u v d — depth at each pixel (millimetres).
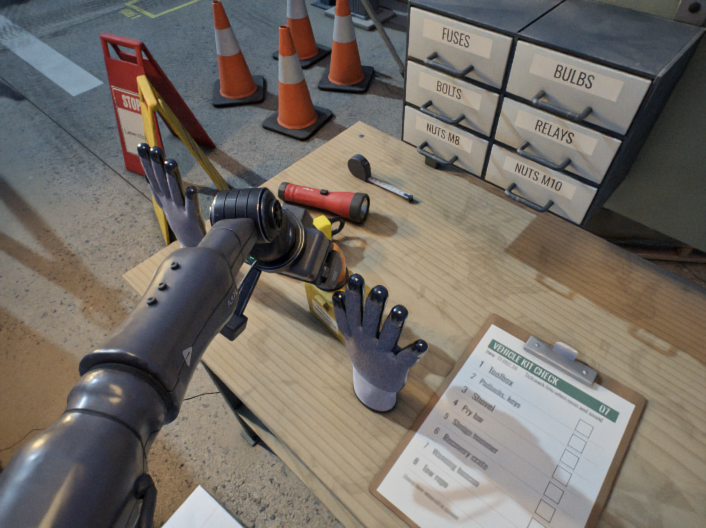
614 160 515
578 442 575
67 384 1526
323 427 602
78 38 3253
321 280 514
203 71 2887
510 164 613
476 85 581
